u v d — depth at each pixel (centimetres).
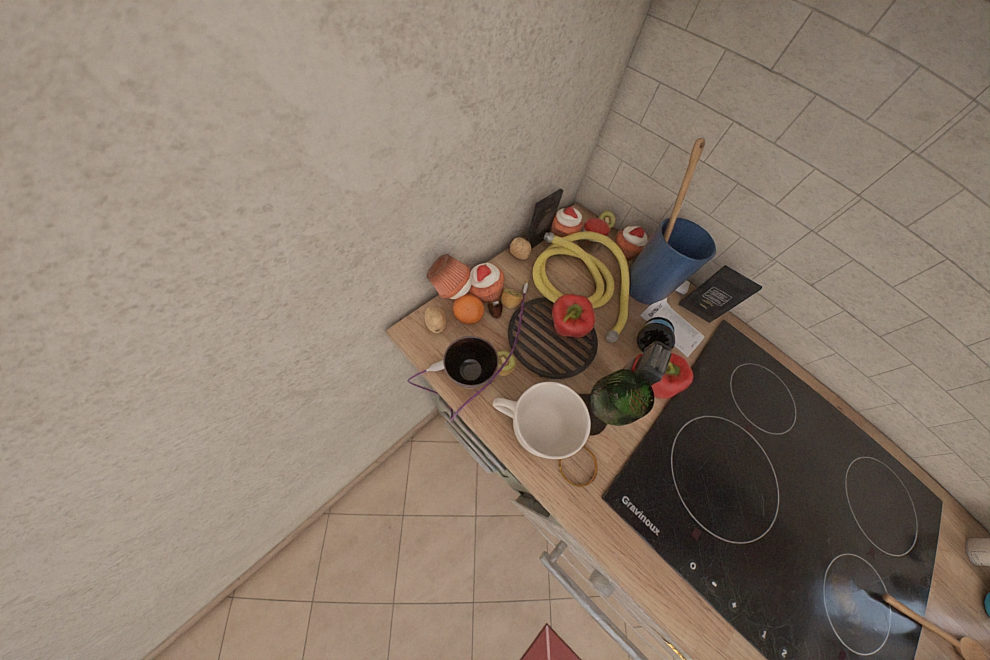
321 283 36.4
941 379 42.0
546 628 102.2
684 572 39.6
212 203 22.2
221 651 88.3
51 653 41.5
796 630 36.9
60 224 16.2
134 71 14.4
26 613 32.0
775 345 61.1
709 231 57.4
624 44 44.9
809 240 46.2
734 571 40.1
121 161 16.7
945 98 26.9
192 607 81.0
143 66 14.6
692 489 45.1
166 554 51.2
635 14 41.3
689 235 55.8
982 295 33.4
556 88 41.6
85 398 24.0
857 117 33.9
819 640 36.4
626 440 48.4
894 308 42.4
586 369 53.7
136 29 13.3
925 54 26.1
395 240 40.6
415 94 28.0
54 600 35.2
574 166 63.3
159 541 46.9
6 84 10.8
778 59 36.1
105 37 12.6
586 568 58.9
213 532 59.5
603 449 47.3
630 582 39.0
